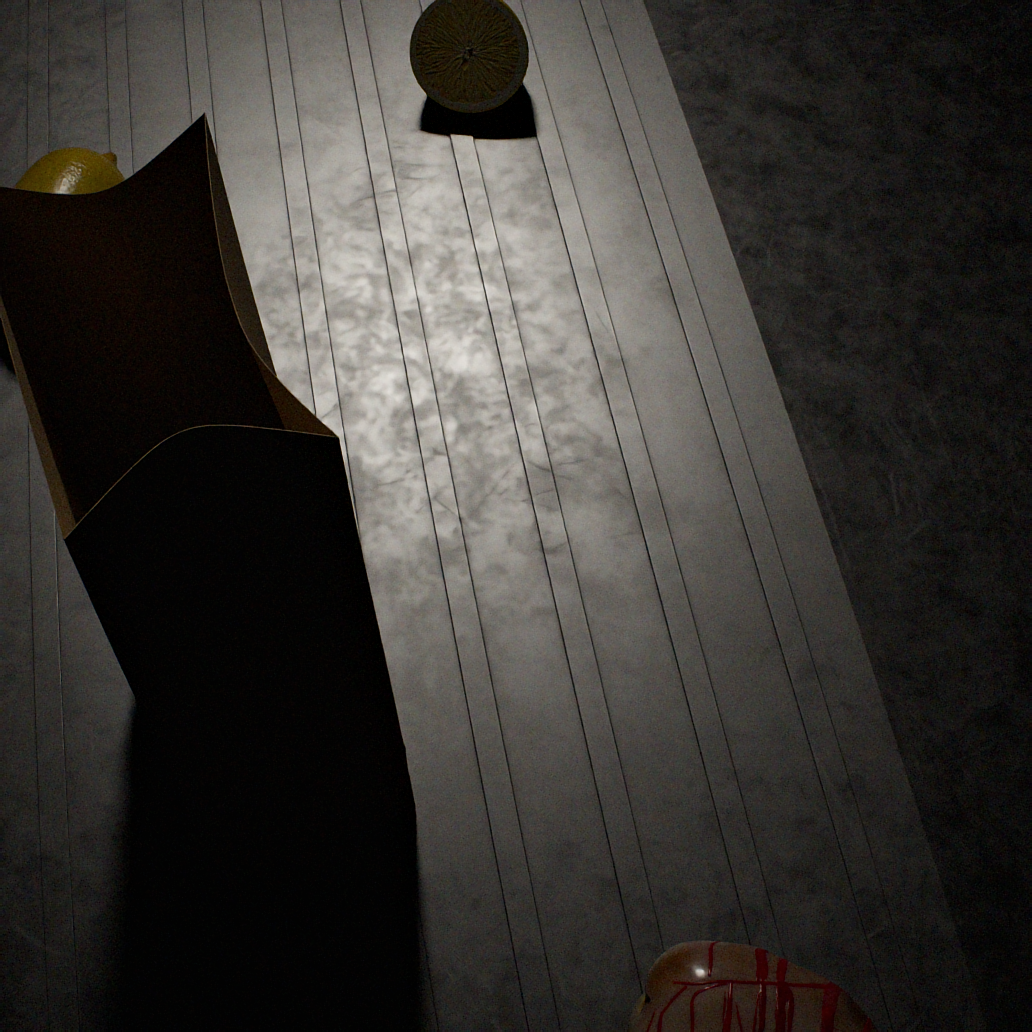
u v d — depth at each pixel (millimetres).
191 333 451
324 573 395
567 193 732
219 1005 534
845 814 569
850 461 657
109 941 546
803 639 607
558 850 564
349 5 805
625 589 621
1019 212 761
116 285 412
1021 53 834
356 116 763
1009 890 558
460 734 589
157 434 488
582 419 665
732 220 726
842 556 629
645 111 763
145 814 572
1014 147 788
